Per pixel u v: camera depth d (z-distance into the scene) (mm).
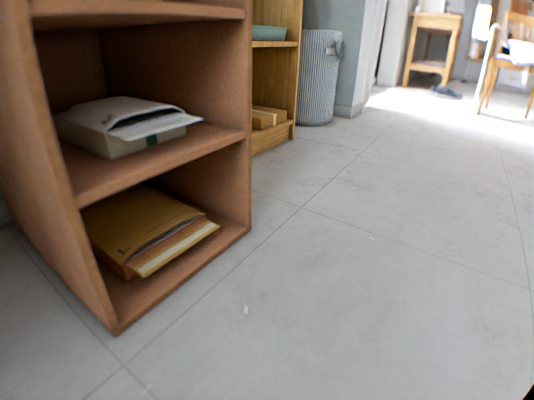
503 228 767
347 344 472
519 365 405
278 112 1284
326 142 1392
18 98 305
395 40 2934
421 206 873
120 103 544
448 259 657
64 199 340
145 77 750
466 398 375
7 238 693
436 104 2384
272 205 867
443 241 718
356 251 685
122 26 655
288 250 686
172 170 839
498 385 382
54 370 407
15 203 602
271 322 511
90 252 391
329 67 1496
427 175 1077
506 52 1954
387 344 469
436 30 3021
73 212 355
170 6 384
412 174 1082
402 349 459
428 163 1185
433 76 4694
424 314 521
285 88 1326
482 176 1083
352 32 1608
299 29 1178
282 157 1212
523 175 1106
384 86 3185
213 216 781
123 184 411
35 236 582
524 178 1079
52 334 465
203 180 771
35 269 603
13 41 257
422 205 878
